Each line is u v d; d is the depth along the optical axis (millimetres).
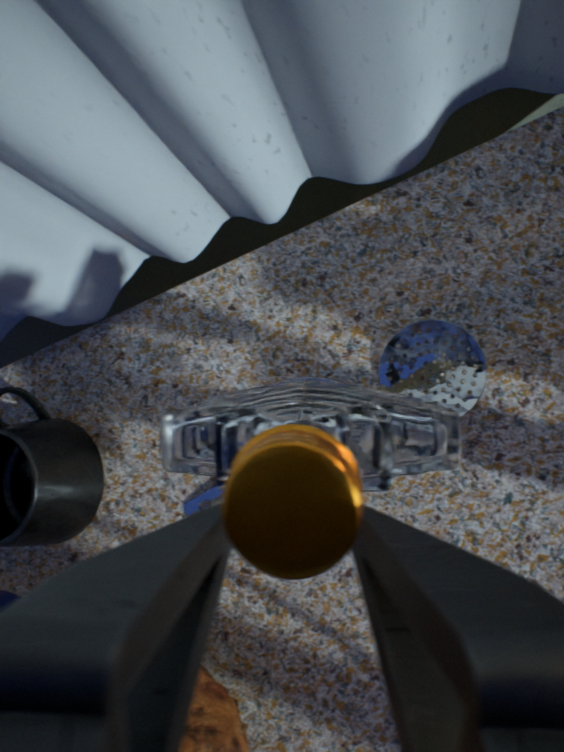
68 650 66
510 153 332
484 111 653
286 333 365
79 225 335
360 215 358
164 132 279
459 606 74
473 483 316
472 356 325
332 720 325
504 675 62
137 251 393
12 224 298
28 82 216
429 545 100
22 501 407
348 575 333
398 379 337
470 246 333
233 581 356
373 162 332
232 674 348
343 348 351
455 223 338
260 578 350
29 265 326
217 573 121
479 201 335
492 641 65
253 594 350
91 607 73
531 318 317
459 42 284
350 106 277
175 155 303
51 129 238
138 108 259
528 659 63
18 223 301
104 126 258
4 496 409
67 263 351
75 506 366
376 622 111
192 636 106
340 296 356
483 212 333
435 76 286
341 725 323
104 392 406
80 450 378
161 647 104
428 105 302
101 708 64
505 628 68
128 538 384
